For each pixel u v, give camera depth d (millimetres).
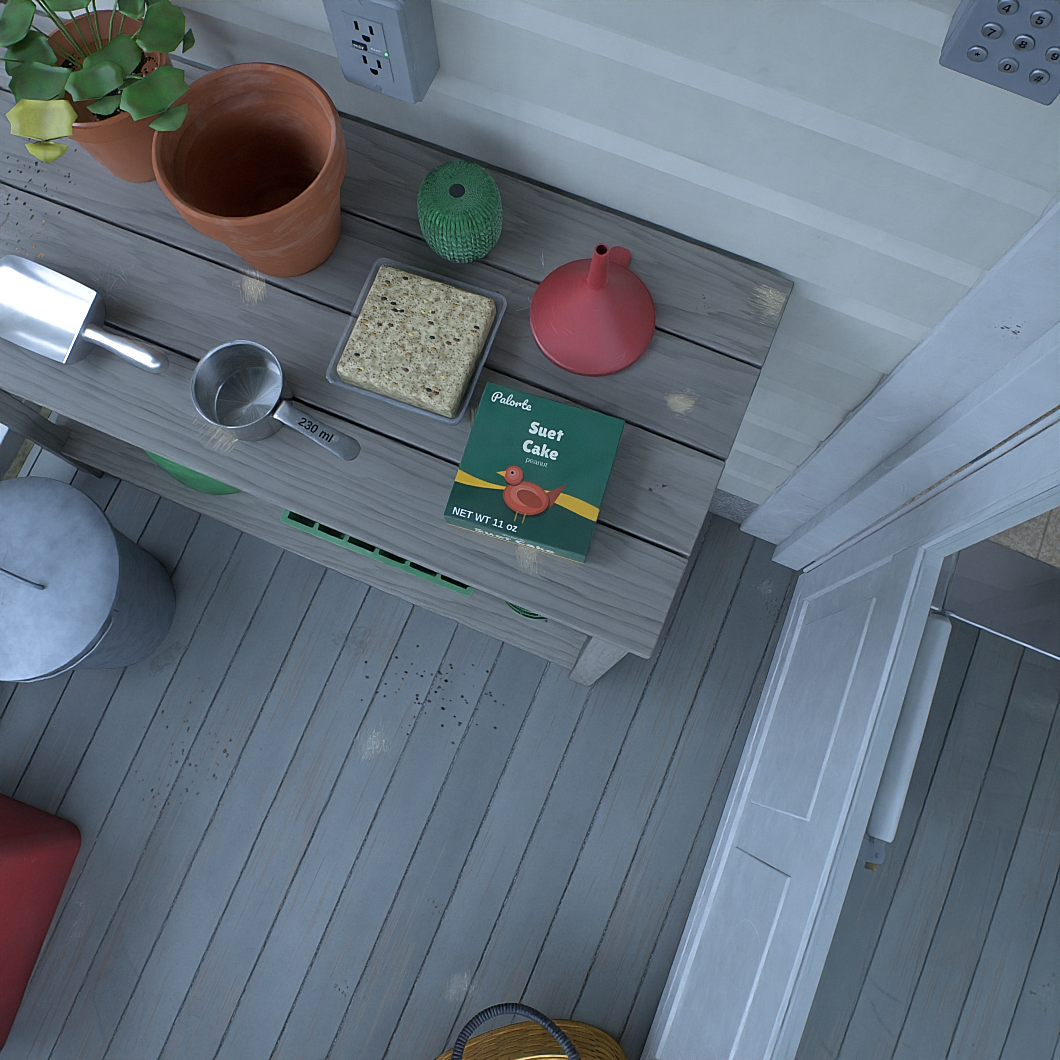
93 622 1311
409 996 1514
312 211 740
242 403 832
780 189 752
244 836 1568
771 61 627
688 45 644
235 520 1522
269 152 830
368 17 682
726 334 844
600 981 1513
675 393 832
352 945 1529
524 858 1557
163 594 1584
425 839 1565
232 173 827
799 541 1490
